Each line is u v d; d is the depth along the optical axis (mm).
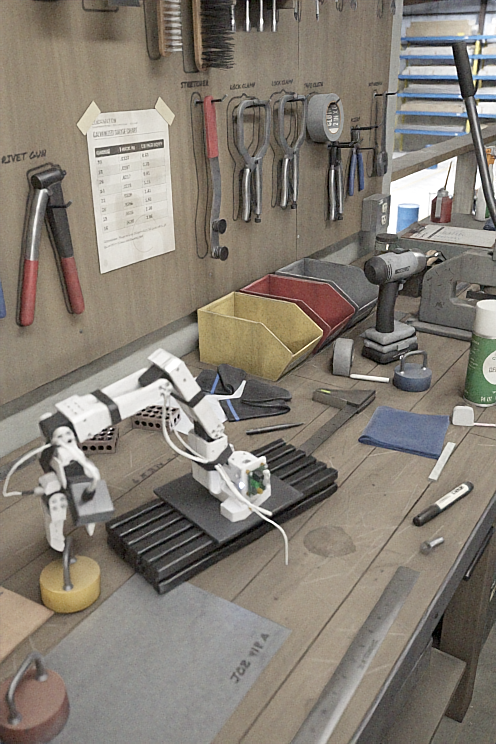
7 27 1010
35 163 1105
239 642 818
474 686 1788
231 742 701
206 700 746
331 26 1766
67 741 705
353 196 2097
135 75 1241
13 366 1161
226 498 977
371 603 871
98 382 1392
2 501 1083
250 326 1431
